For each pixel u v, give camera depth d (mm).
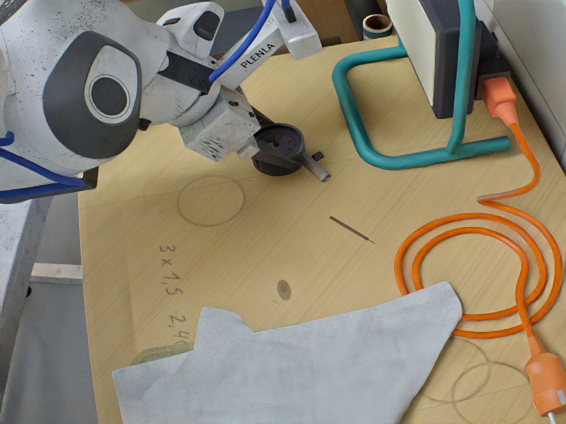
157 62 612
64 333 1587
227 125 666
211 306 683
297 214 747
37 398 1479
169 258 718
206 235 735
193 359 640
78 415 1455
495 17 895
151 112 638
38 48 528
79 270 1540
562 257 701
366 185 767
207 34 661
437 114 714
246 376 624
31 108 513
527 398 611
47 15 536
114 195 770
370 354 638
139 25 607
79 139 519
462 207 744
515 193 697
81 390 1495
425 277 695
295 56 643
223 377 625
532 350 618
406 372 621
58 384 1503
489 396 614
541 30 762
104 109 531
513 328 649
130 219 750
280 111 837
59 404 1471
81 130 518
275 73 876
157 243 730
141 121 651
